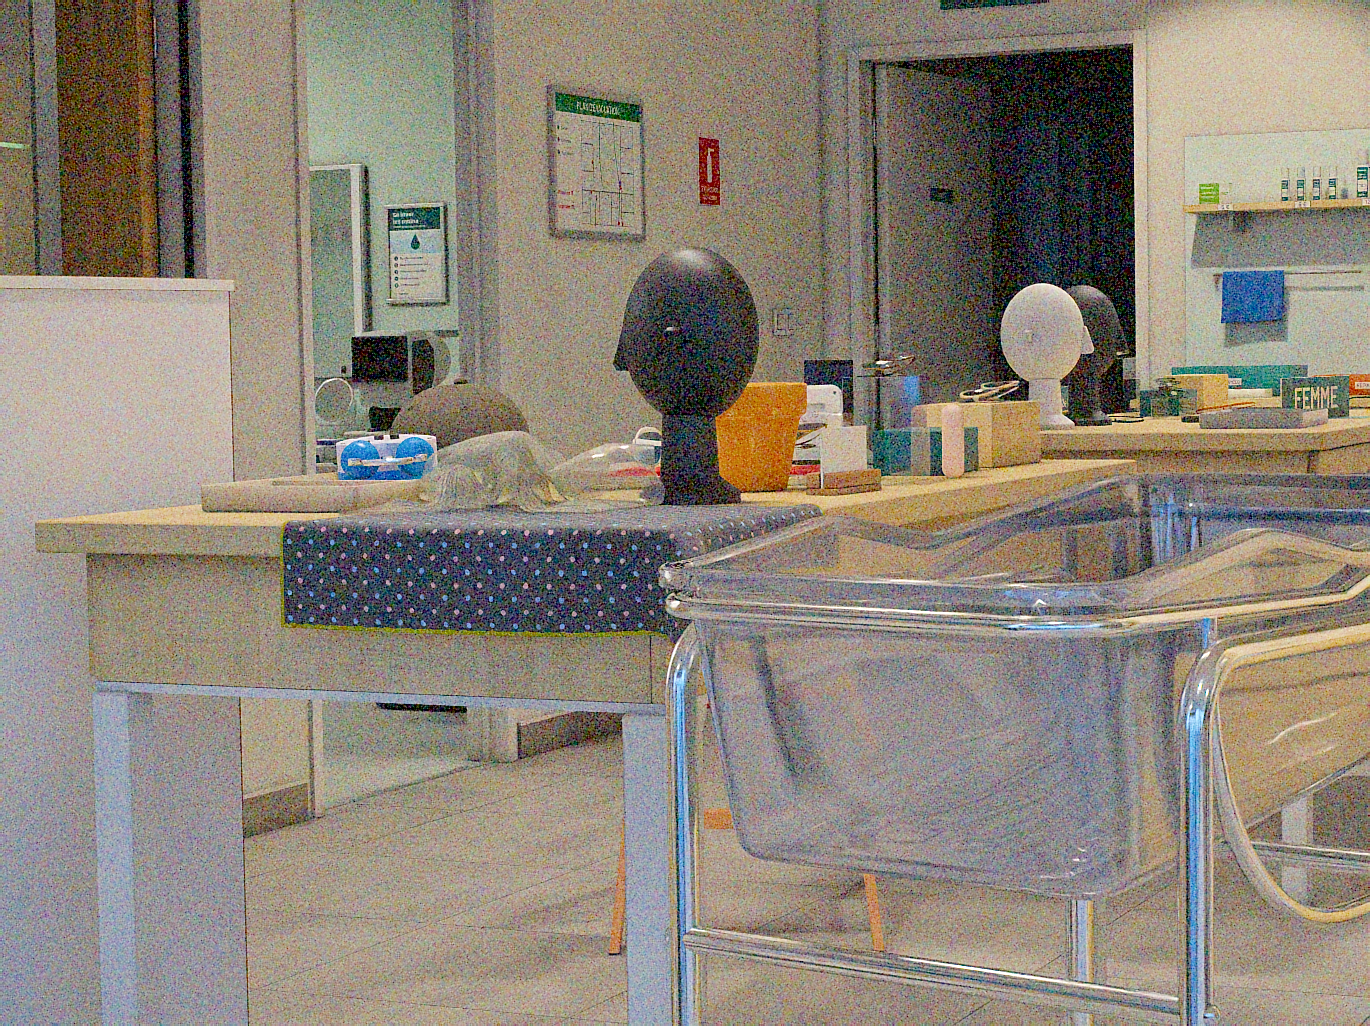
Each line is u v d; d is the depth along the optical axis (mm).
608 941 5248
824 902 5580
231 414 3600
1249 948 5091
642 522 2906
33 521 3289
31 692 3289
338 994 4851
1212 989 1960
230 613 3098
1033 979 2043
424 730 8212
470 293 7507
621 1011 4692
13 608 3262
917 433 3829
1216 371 8624
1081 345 5704
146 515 3202
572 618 2857
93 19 6273
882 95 9484
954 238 9998
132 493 3438
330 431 10327
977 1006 4684
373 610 2954
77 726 3358
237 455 6409
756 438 3470
